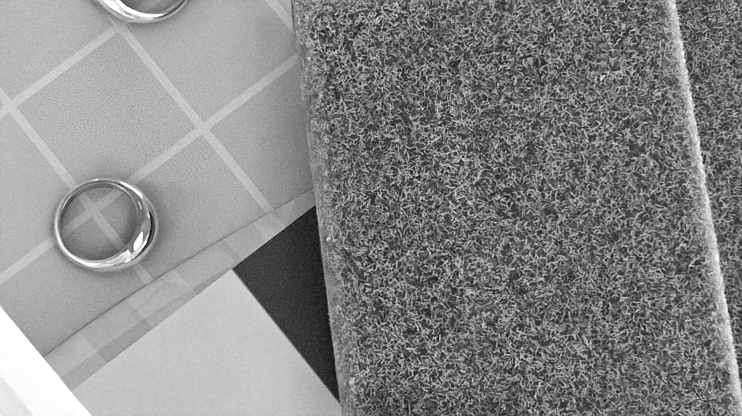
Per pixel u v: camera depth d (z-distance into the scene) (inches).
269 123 18.67
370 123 17.32
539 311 17.01
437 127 17.37
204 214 18.46
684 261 17.16
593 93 17.43
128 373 18.02
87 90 18.70
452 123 17.40
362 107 17.38
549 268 17.12
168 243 18.38
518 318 17.01
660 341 16.98
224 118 18.67
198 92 18.72
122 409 17.95
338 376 16.88
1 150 18.54
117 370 18.02
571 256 17.11
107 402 17.96
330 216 17.13
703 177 17.35
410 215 17.21
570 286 17.07
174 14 18.80
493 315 16.99
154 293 18.24
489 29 17.58
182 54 18.80
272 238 18.34
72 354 18.09
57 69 18.73
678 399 16.84
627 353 16.97
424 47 17.52
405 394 16.81
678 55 17.55
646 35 17.60
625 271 17.11
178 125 18.64
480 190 17.20
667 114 17.42
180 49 18.81
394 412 16.77
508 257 17.14
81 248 18.35
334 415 17.99
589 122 17.38
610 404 16.82
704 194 17.27
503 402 16.82
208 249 18.35
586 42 17.56
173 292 18.24
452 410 16.79
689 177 17.33
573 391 16.83
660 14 17.64
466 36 17.59
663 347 16.97
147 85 18.72
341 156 17.29
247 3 18.94
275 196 18.51
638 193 17.28
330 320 17.04
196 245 18.39
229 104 18.70
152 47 18.81
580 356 16.93
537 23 17.60
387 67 17.43
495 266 17.10
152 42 18.82
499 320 17.01
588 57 17.55
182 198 18.48
